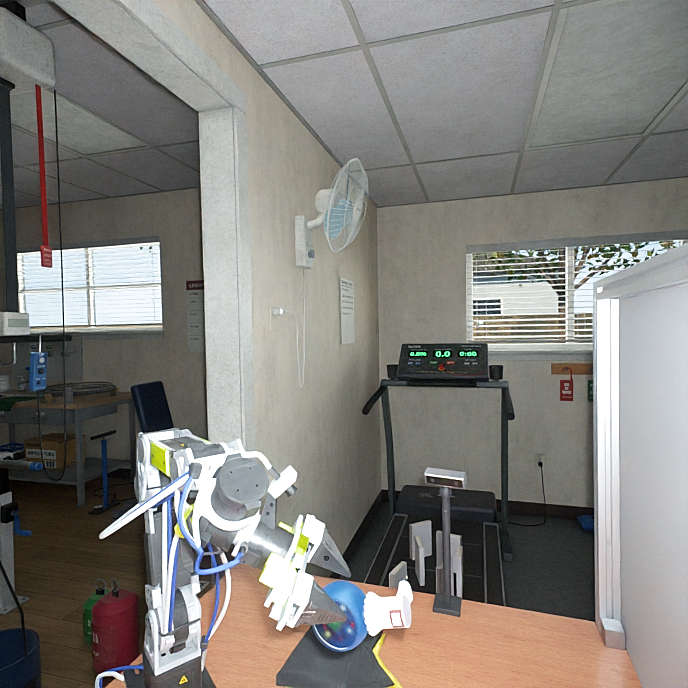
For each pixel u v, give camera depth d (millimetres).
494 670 867
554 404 3432
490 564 2457
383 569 2423
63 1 1058
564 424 3418
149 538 788
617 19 1505
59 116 2808
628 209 3253
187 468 610
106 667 1941
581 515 3342
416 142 2452
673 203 3177
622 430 918
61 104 2662
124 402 4346
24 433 4915
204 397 4281
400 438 3771
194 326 4279
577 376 3382
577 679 843
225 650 933
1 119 1697
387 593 1117
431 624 1000
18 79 1700
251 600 1100
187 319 4297
